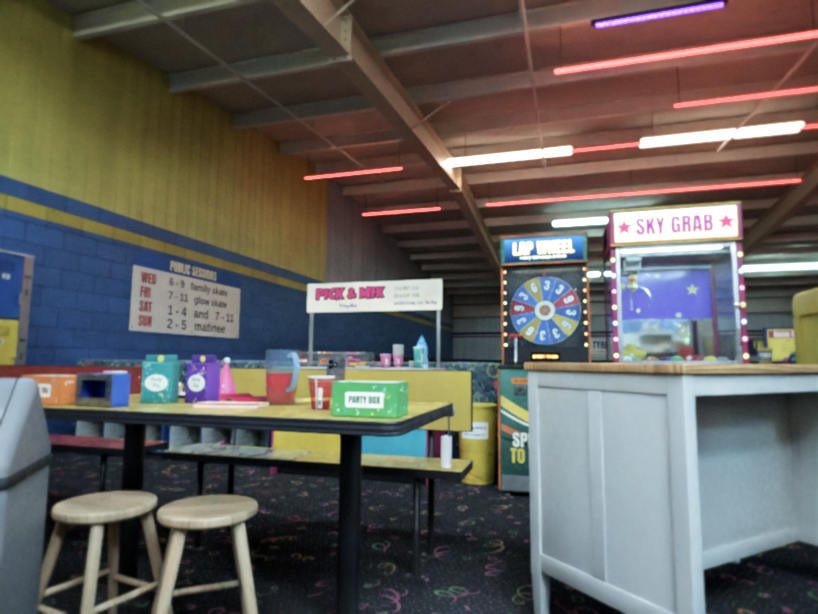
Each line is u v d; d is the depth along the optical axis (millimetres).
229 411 1654
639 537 1502
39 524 1464
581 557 1680
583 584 1661
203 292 7614
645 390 1507
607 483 1609
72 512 1558
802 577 2237
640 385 1522
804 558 2457
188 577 2188
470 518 3045
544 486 1840
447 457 2243
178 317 7112
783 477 2157
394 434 1404
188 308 7304
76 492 3569
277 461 2414
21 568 1337
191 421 1570
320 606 1938
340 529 1759
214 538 2669
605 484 1615
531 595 2044
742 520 1995
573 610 1922
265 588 2088
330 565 2328
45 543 2577
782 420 2192
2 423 1279
